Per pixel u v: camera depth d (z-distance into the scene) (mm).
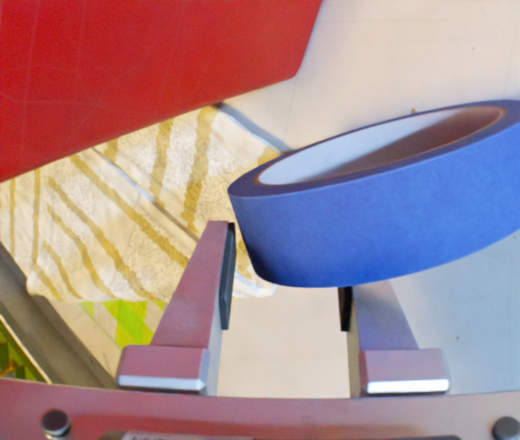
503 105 178
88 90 165
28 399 112
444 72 211
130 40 166
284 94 263
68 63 153
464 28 199
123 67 170
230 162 288
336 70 241
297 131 266
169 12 170
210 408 112
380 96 233
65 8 140
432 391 122
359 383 126
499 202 141
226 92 219
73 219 411
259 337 337
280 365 335
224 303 159
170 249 345
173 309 147
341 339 296
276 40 223
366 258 144
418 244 140
